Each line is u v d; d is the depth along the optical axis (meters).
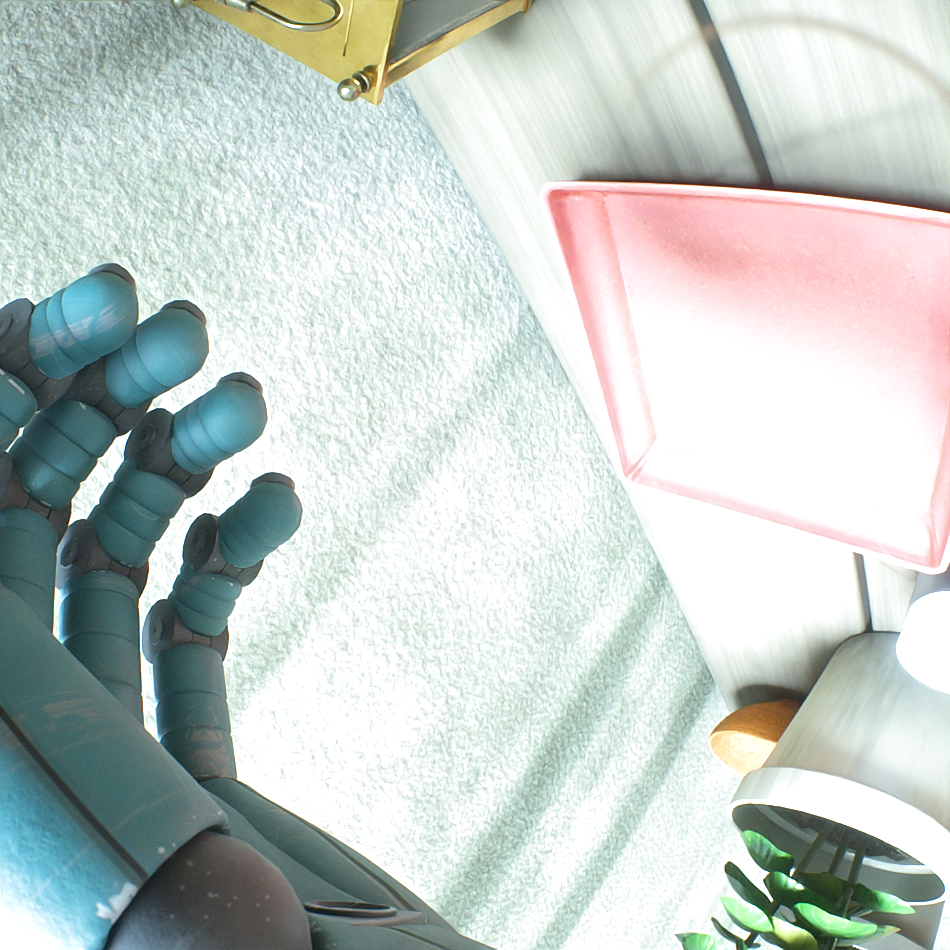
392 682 0.350
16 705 0.052
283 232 0.283
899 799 0.301
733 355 0.304
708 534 0.431
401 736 0.357
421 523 0.352
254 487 0.134
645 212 0.275
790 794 0.333
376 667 0.342
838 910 0.321
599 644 0.469
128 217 0.236
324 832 0.107
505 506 0.392
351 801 0.338
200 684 0.129
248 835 0.096
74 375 0.111
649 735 0.534
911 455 0.278
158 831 0.051
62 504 0.121
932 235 0.204
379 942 0.061
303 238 0.290
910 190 0.205
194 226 0.255
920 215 0.183
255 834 0.098
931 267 0.213
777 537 0.392
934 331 0.230
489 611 0.392
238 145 0.262
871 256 0.226
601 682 0.477
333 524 0.317
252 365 0.281
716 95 0.224
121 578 0.127
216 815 0.059
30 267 0.214
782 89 0.207
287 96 0.273
